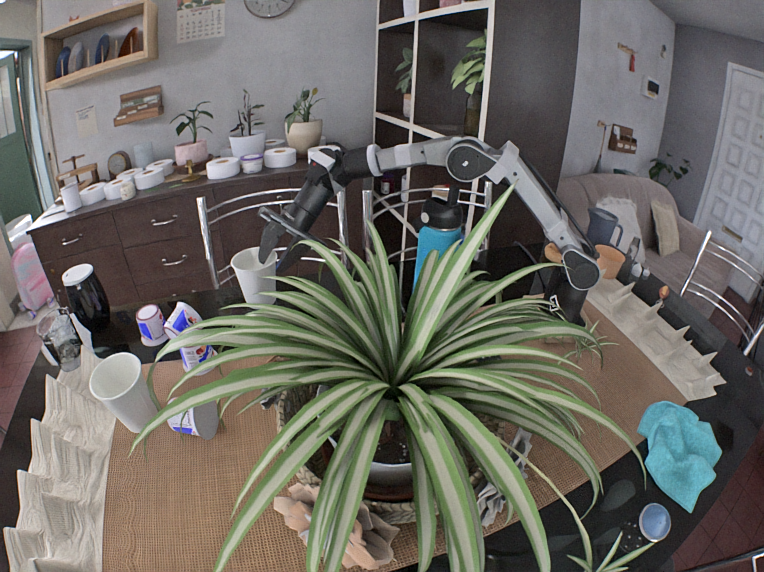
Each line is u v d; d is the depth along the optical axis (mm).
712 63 1764
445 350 334
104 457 356
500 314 346
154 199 1131
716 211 2277
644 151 2721
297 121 1477
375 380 301
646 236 1702
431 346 347
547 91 900
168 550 277
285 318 356
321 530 200
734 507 720
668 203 1746
